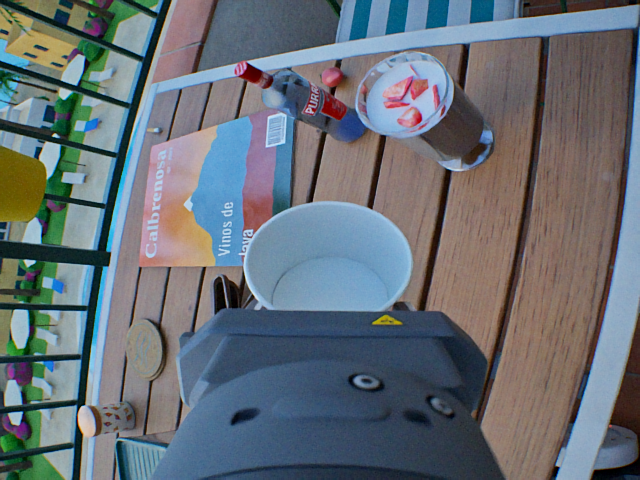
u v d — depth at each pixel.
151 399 0.605
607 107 0.310
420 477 0.066
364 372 0.102
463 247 0.372
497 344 0.351
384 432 0.078
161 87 0.693
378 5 0.752
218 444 0.080
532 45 0.350
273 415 0.085
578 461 0.291
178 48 0.873
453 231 0.379
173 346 0.585
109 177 0.813
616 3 0.921
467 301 0.363
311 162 0.482
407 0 0.716
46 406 0.760
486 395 1.019
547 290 0.326
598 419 0.288
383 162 0.428
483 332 0.352
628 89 0.302
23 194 0.556
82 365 0.809
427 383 0.106
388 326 0.169
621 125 0.303
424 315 0.180
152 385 0.607
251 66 0.333
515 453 0.319
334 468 0.067
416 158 0.408
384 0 0.745
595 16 0.319
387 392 0.094
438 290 0.380
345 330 0.166
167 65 0.885
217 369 0.138
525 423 0.319
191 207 0.590
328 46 0.490
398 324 0.170
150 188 0.657
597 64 0.316
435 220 0.391
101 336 0.708
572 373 0.305
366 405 0.085
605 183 0.307
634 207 0.294
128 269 0.674
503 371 0.337
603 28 0.315
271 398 0.092
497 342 0.350
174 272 0.601
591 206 0.312
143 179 0.680
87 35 0.715
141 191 0.679
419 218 0.399
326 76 0.457
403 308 0.231
